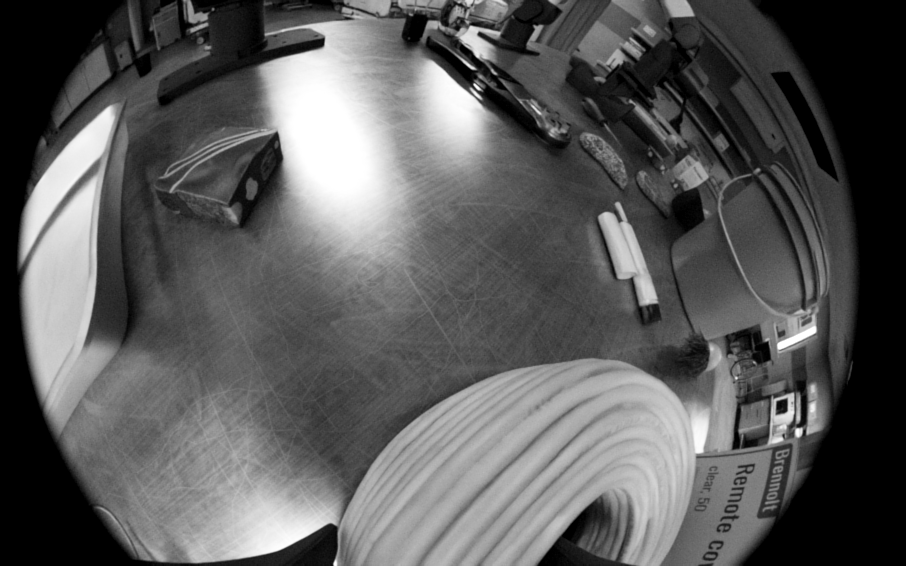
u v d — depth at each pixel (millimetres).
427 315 113
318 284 102
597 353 135
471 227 141
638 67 282
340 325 99
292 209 111
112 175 53
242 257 94
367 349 98
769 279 97
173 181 71
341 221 117
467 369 108
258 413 73
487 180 162
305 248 106
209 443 58
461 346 111
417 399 96
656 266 209
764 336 1762
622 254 164
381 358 99
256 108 130
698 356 141
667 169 389
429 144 160
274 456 68
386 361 99
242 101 129
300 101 144
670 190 381
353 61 189
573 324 137
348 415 85
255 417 72
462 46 260
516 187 170
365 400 90
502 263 138
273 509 56
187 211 84
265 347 84
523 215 160
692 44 157
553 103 292
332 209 118
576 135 264
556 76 403
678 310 198
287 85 149
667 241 251
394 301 110
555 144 211
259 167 98
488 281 130
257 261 96
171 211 85
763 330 1775
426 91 193
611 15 1609
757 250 110
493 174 167
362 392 91
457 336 113
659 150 450
